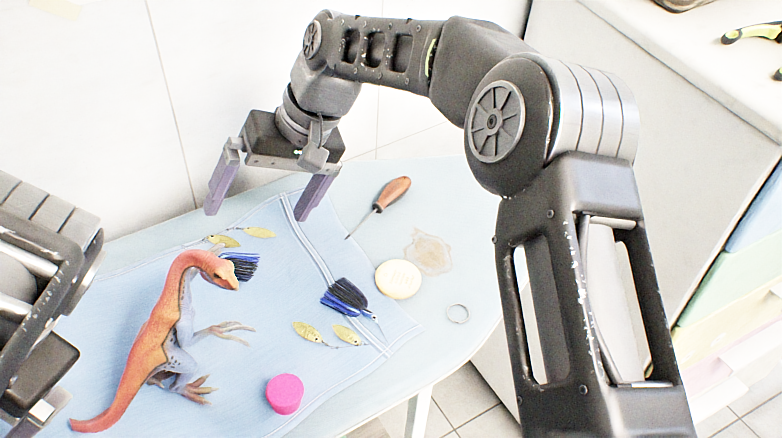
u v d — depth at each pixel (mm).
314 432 822
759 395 1840
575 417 413
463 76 533
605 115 465
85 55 812
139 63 852
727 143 923
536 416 438
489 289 959
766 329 1433
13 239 337
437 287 957
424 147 1250
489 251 1001
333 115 804
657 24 961
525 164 457
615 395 405
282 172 1100
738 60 917
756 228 967
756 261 1075
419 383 877
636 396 412
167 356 772
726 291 1105
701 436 1761
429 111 1191
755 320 1338
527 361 455
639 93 1011
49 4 756
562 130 446
